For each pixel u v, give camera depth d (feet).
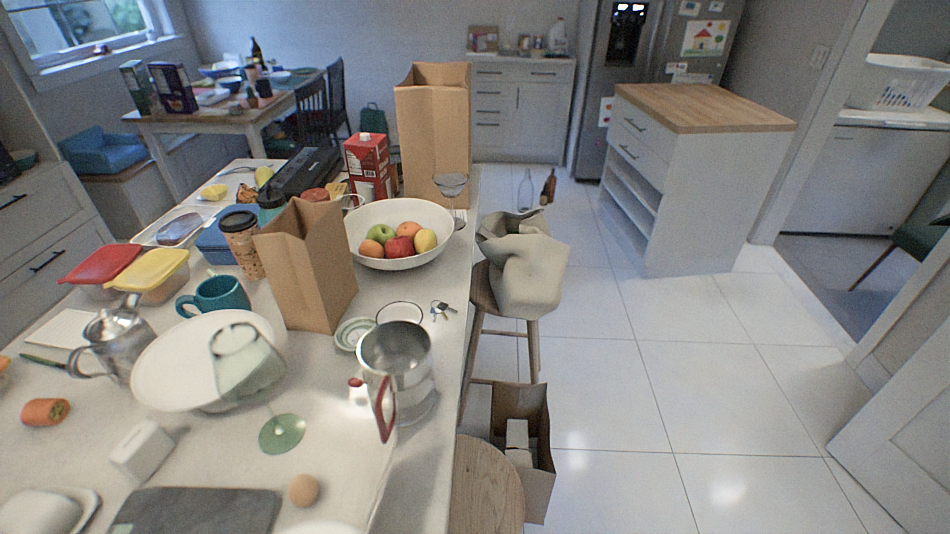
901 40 8.746
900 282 8.255
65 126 8.271
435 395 2.479
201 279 3.316
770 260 8.760
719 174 6.941
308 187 4.081
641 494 4.936
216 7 11.311
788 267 8.572
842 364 6.546
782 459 5.287
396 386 2.115
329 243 2.743
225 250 3.354
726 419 5.749
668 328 7.146
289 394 2.479
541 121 11.566
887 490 4.694
